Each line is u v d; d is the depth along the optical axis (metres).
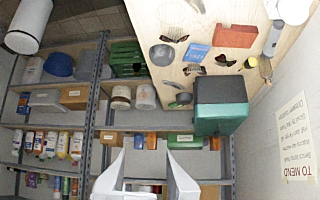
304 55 0.462
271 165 0.690
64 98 1.679
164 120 1.814
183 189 0.181
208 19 0.461
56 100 2.037
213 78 0.719
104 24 1.690
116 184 0.190
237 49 0.568
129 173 1.696
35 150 1.579
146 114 1.859
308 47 0.438
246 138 1.042
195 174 1.612
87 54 1.818
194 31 0.508
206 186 1.253
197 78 0.731
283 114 0.602
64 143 1.564
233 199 1.148
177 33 0.520
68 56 1.933
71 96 1.671
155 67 0.696
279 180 0.608
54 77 2.180
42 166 1.832
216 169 1.598
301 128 0.484
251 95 0.892
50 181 1.568
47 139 1.625
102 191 0.172
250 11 0.420
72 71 2.026
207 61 0.643
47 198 1.710
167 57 0.567
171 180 0.213
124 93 1.612
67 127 1.496
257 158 0.854
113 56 1.706
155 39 0.548
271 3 0.315
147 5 0.430
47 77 2.199
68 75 2.085
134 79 1.548
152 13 0.453
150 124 1.821
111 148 1.793
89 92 1.568
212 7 0.423
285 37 0.489
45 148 1.737
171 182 0.212
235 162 1.227
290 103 0.552
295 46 0.506
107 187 0.177
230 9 0.422
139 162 1.717
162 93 0.913
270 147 0.711
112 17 1.607
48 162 1.837
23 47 1.253
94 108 1.513
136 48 1.698
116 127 1.436
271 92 0.708
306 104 0.460
